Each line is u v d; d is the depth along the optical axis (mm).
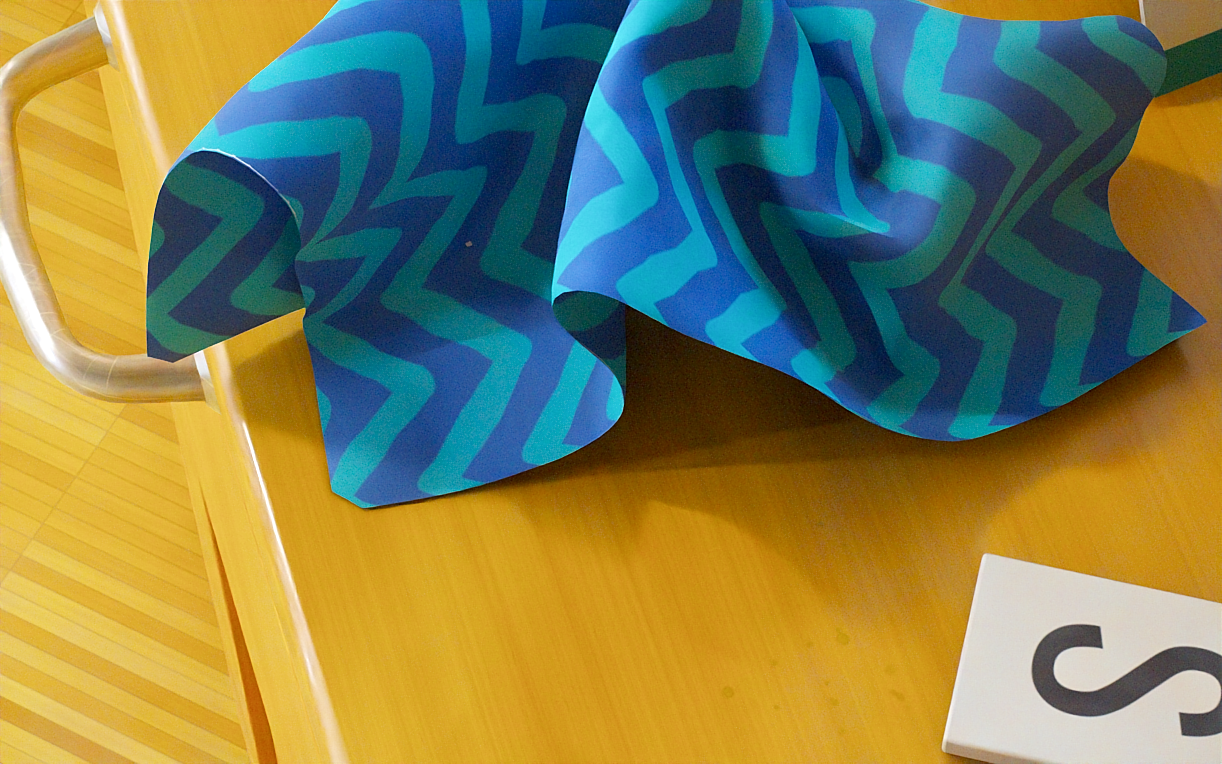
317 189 619
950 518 659
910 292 646
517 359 668
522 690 639
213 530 1210
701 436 669
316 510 660
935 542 656
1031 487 663
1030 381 672
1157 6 703
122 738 1581
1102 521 659
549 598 649
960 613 648
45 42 857
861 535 657
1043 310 682
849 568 653
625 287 608
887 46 651
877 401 658
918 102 644
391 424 667
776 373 677
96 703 1591
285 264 661
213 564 1260
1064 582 644
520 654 643
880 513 660
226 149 611
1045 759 624
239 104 619
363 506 659
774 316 641
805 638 645
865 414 641
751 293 640
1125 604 641
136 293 1717
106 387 803
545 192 676
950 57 648
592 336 627
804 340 645
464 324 675
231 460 874
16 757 1576
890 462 666
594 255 608
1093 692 631
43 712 1588
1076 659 635
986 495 662
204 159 630
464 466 663
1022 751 624
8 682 1597
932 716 636
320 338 679
